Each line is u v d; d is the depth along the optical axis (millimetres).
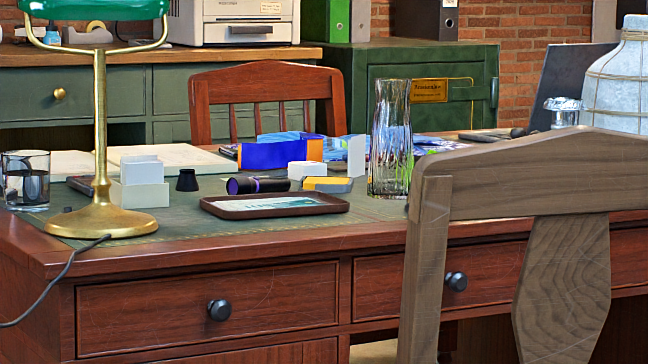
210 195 2399
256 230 2097
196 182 2443
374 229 2116
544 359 1615
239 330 2042
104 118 2053
